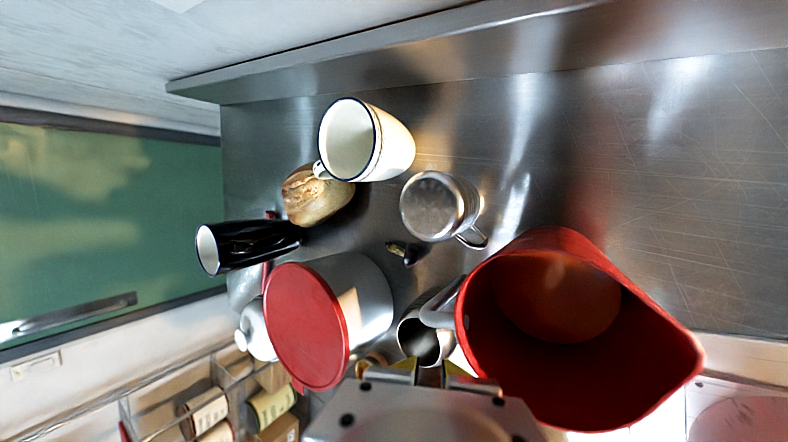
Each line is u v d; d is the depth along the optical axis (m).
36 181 1.016
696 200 0.209
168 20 0.280
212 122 1.264
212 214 1.558
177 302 1.480
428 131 0.331
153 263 1.365
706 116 0.201
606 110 0.233
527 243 0.157
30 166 0.998
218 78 0.411
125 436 1.222
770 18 0.152
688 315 0.219
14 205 0.984
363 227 0.412
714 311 0.211
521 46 0.211
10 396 1.054
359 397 0.115
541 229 0.230
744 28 0.162
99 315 1.230
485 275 0.214
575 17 0.168
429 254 0.351
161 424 1.528
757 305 0.198
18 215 0.996
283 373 1.795
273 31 0.281
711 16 0.155
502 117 0.282
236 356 1.848
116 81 0.594
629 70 0.222
